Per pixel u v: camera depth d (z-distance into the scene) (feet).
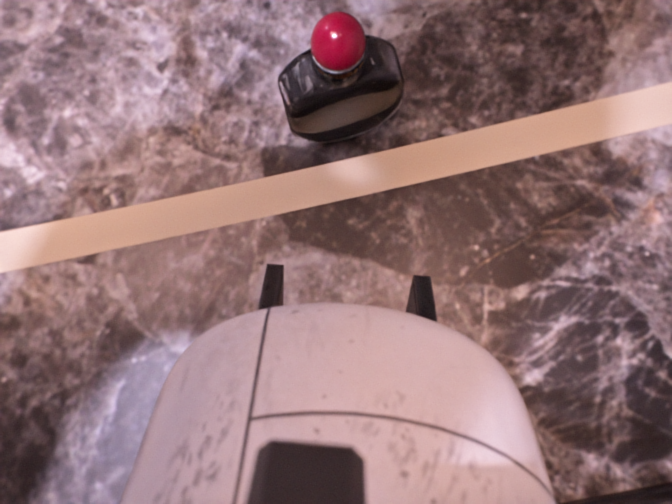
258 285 0.859
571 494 0.787
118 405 0.835
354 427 0.276
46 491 0.818
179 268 0.870
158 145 0.909
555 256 0.848
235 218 0.880
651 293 0.832
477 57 0.913
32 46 0.949
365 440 0.271
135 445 0.823
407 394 0.297
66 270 0.877
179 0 0.954
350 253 0.862
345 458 0.197
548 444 0.799
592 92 0.893
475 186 0.873
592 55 0.904
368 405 0.287
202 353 0.342
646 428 0.799
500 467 0.287
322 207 0.878
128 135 0.914
